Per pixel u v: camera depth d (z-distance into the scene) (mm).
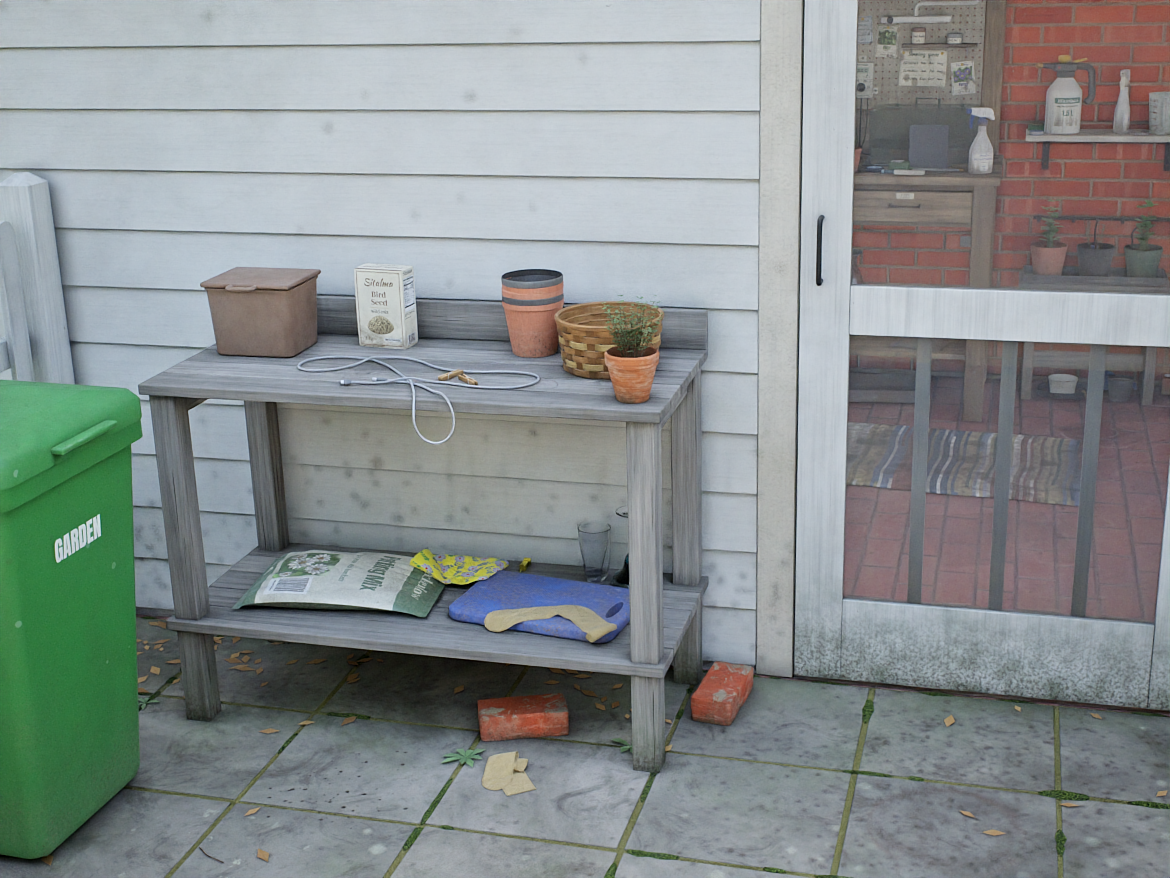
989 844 3076
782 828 3151
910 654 3667
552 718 3517
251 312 3546
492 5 3467
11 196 3814
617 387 3152
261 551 3951
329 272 3771
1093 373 3367
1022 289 3352
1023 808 3196
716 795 3276
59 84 3807
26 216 3820
